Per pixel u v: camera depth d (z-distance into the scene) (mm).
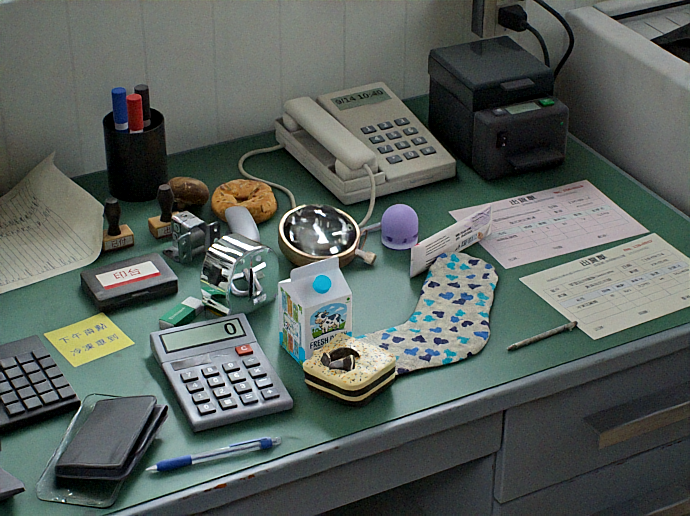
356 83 2242
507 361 1722
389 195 2039
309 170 2078
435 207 2012
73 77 2020
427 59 2283
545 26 2361
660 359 1814
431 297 1816
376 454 1660
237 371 1677
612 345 1749
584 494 1867
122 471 1532
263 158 2125
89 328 1772
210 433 1611
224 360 1694
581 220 1984
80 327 1775
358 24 2195
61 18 1972
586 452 1830
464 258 1885
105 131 1988
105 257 1905
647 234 1956
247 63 2137
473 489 1849
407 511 2042
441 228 1967
